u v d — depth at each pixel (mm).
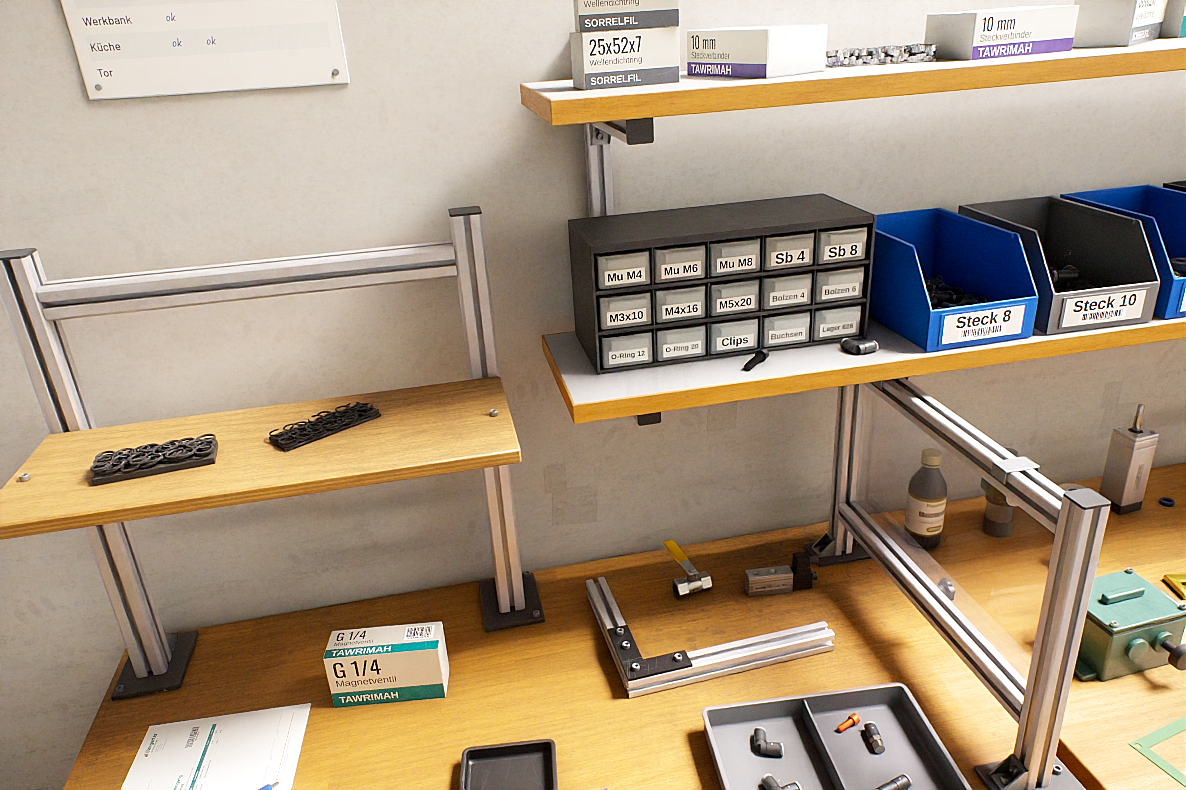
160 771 1075
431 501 1329
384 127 1102
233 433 1030
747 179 1227
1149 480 1560
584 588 1361
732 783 1004
